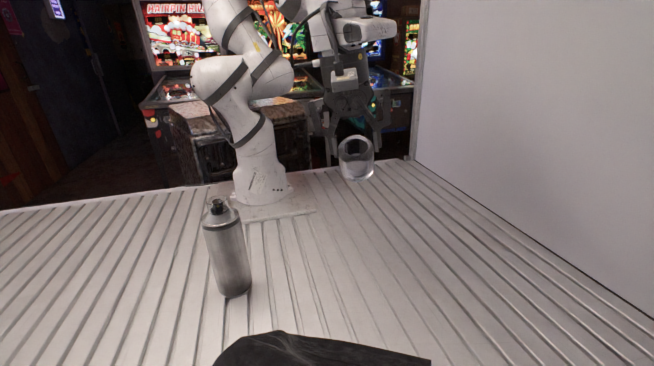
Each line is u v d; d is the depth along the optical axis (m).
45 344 0.489
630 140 0.488
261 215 0.802
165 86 3.106
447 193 0.909
